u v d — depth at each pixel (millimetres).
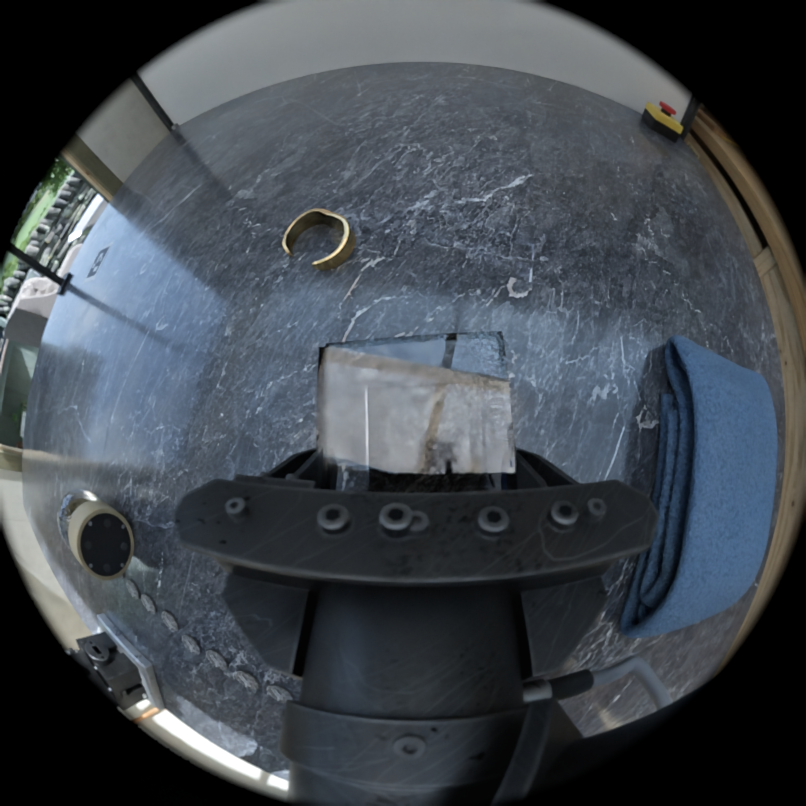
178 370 230
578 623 55
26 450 285
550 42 205
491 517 51
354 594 58
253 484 63
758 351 160
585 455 176
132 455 220
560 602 62
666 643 122
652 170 226
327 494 61
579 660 139
